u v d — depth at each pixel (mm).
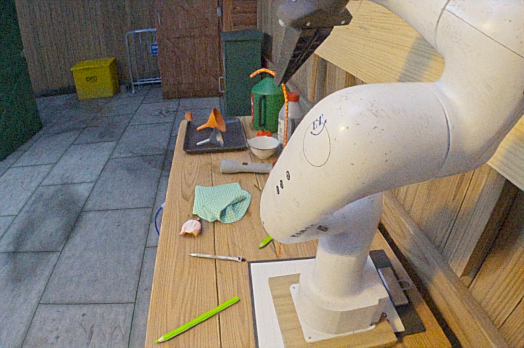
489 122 192
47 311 1499
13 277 1676
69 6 4573
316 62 1265
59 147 3316
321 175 220
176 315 566
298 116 1087
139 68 5362
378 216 413
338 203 232
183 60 4439
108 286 1694
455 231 595
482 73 176
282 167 283
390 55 651
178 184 963
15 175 2772
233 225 799
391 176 203
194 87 4650
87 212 2291
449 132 202
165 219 816
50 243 1971
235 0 2713
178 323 551
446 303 576
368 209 397
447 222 620
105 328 1453
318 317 491
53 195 2479
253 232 777
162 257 697
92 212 2293
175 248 724
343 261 442
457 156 211
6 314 1439
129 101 4712
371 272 535
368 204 396
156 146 3287
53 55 4937
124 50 5151
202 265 680
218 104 4463
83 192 2528
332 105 207
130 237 2067
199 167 1054
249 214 838
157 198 2469
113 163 2970
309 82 1329
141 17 4914
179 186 953
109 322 1487
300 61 478
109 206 2365
